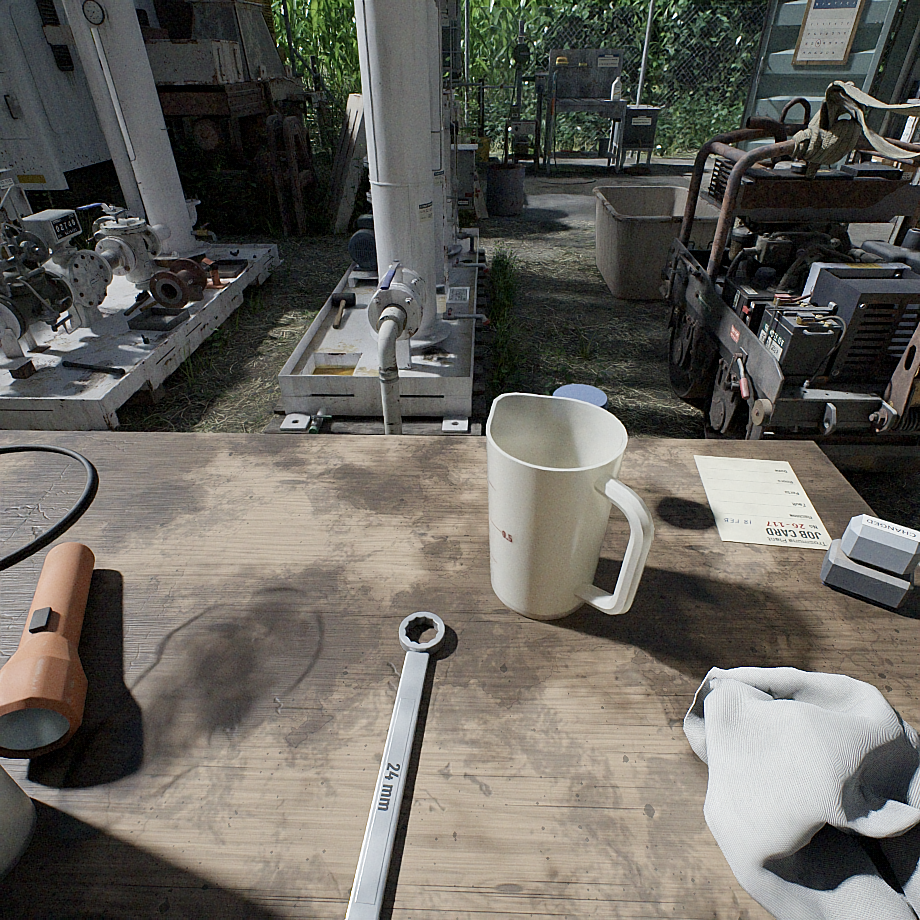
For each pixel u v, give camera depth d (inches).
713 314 81.39
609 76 290.70
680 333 96.63
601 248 153.81
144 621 19.09
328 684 17.13
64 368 93.96
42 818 14.14
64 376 91.58
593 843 13.63
